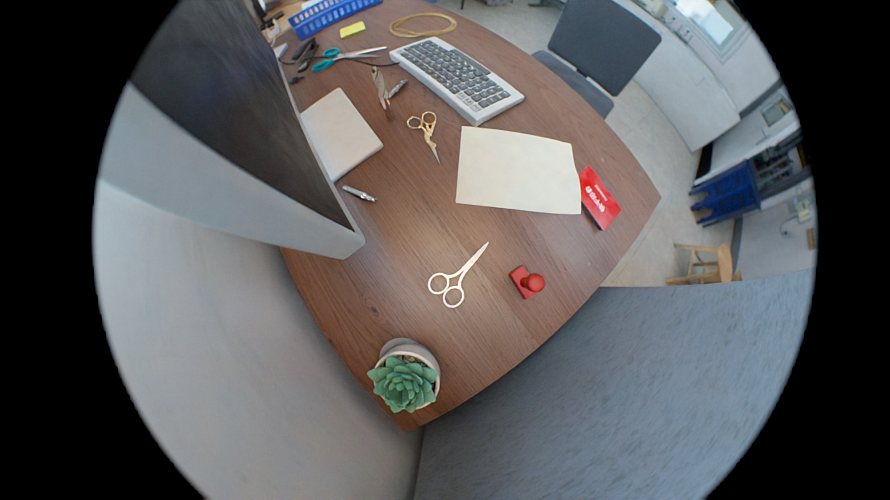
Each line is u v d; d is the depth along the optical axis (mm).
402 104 366
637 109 1332
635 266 1059
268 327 204
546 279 312
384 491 133
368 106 365
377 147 335
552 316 302
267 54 184
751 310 55
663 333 159
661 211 1140
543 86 390
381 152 345
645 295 242
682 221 1137
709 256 1093
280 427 114
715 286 124
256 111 92
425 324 296
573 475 90
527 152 351
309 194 128
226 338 128
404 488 158
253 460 55
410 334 292
